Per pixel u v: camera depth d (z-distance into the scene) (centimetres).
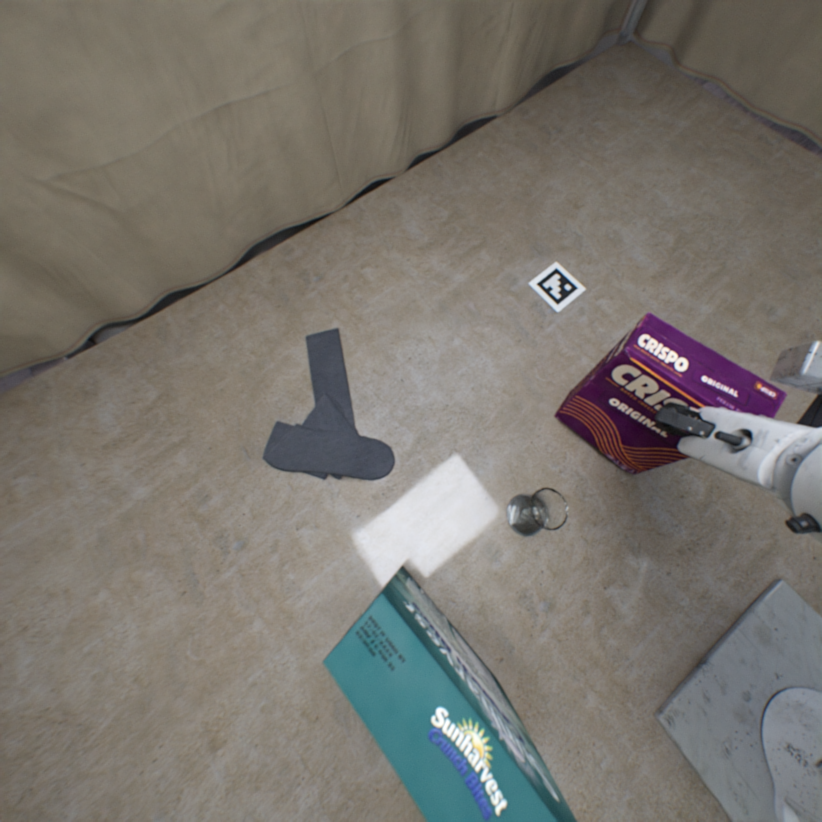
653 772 42.4
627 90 84.7
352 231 71.8
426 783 18.9
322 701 45.0
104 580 50.3
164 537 52.1
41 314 57.1
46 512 53.7
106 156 47.3
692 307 64.2
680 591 48.6
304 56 51.9
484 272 67.7
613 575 49.4
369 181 75.9
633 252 68.7
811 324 62.4
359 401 59.0
